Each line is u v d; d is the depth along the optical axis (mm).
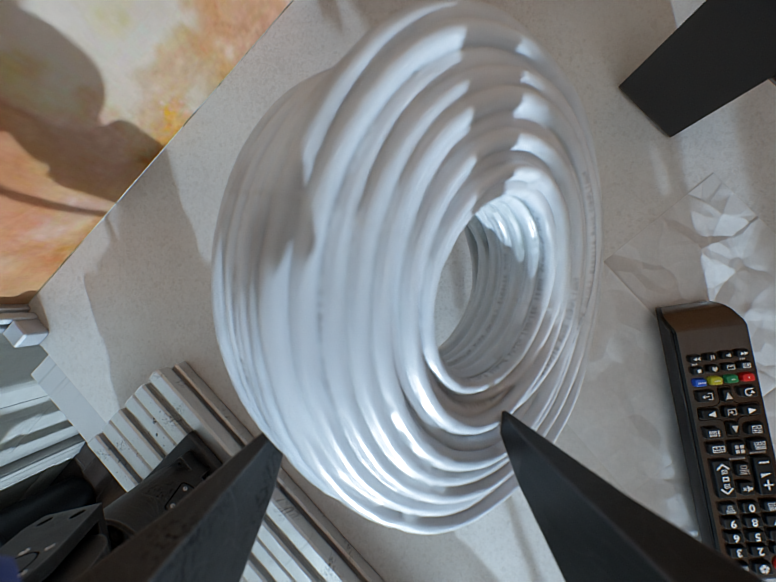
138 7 180
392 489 74
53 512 1050
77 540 124
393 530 227
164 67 213
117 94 204
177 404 216
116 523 150
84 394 259
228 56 240
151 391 221
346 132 51
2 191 196
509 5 226
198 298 249
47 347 264
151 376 219
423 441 73
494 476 101
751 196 205
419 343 69
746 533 182
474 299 150
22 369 760
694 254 208
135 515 156
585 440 213
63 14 160
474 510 97
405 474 74
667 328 194
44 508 1039
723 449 183
